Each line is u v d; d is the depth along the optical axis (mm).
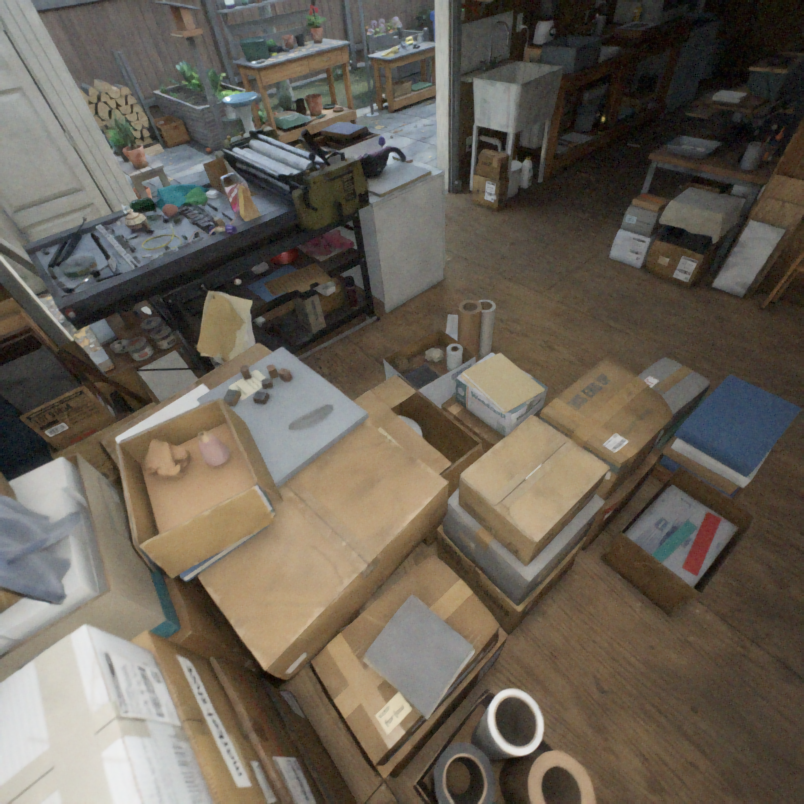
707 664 1458
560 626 1571
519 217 3634
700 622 1542
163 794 503
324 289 2585
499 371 1891
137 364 2045
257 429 1143
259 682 1146
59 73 2916
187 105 5326
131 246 1947
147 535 865
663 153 2749
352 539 942
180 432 1045
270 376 1275
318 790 1007
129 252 1944
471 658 1042
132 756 499
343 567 903
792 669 1429
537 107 3405
